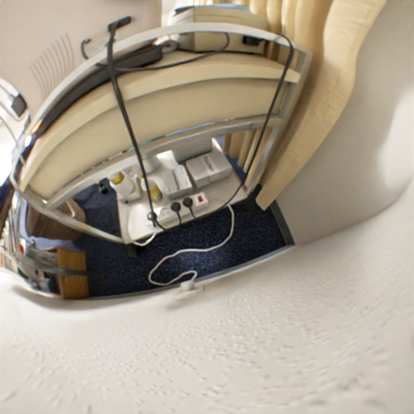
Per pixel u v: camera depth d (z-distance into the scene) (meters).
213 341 0.083
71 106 0.122
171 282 0.614
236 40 0.140
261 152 0.428
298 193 0.525
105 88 0.118
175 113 0.193
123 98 0.121
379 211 0.189
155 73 0.116
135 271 0.632
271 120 0.250
